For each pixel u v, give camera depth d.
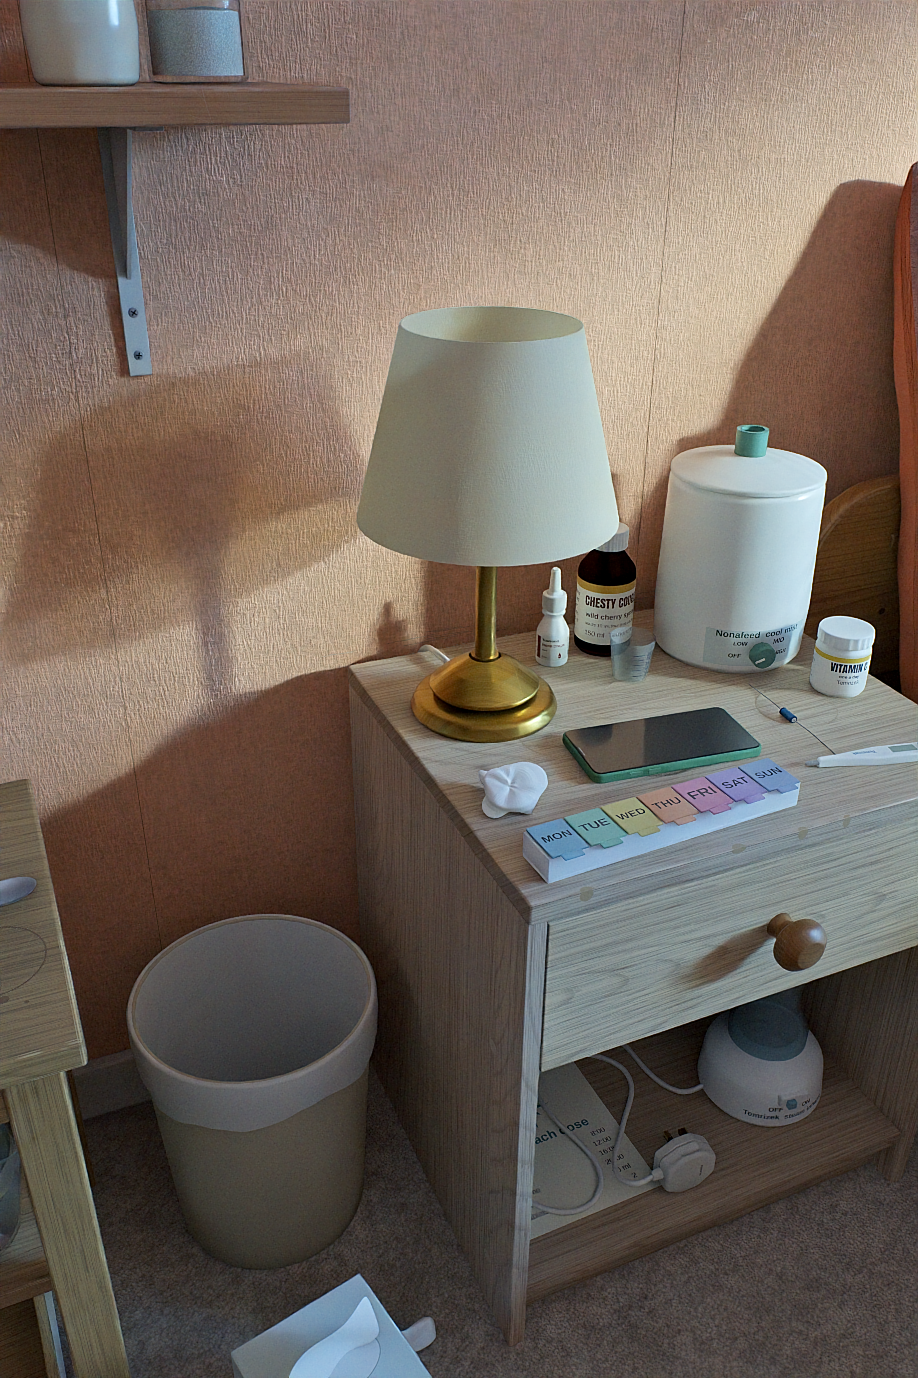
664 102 0.995
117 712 1.045
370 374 0.998
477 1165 0.996
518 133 0.957
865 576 1.249
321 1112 0.989
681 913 0.844
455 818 0.879
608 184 1.008
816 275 1.136
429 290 0.986
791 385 1.183
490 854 0.826
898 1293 1.058
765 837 0.844
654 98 0.990
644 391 1.116
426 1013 1.053
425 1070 1.093
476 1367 0.996
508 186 0.973
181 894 1.161
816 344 1.172
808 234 1.111
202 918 1.185
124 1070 1.214
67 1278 0.827
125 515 0.967
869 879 0.918
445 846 0.914
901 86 1.080
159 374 0.928
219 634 1.051
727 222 1.071
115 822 1.094
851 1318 1.037
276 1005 1.158
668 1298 1.052
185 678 1.057
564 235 1.012
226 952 1.119
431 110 0.921
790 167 1.071
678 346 1.109
